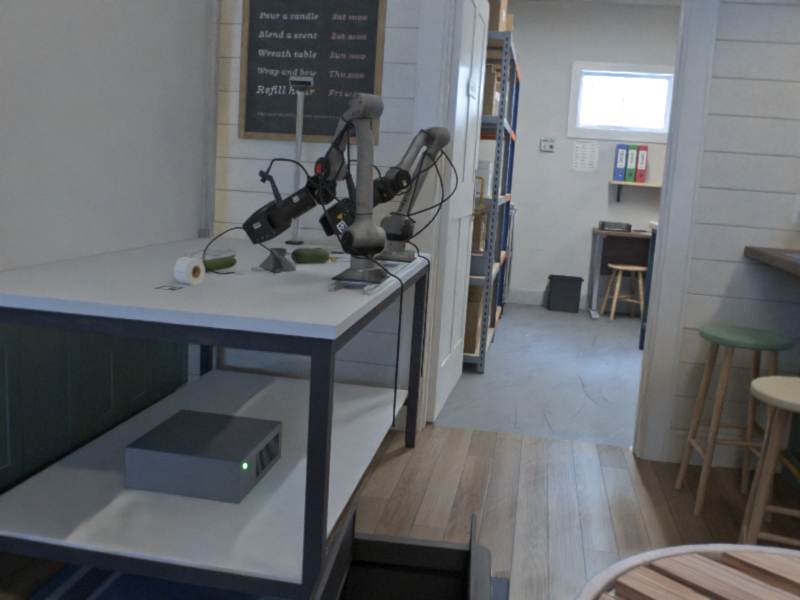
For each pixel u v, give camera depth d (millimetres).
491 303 5293
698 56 2916
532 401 3937
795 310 2999
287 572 1672
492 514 2572
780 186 2943
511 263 6999
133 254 2465
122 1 2403
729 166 2968
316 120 3230
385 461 2990
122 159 2499
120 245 2537
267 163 3309
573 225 6907
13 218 1980
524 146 6885
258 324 1566
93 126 2312
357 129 2013
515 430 3461
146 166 2663
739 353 3063
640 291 6439
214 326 1583
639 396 3212
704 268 3041
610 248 6719
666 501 2760
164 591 1971
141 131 2605
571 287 6719
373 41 3138
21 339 2322
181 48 2840
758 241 2988
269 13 3200
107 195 2428
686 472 3059
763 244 2986
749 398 2781
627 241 6683
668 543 2427
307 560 1638
